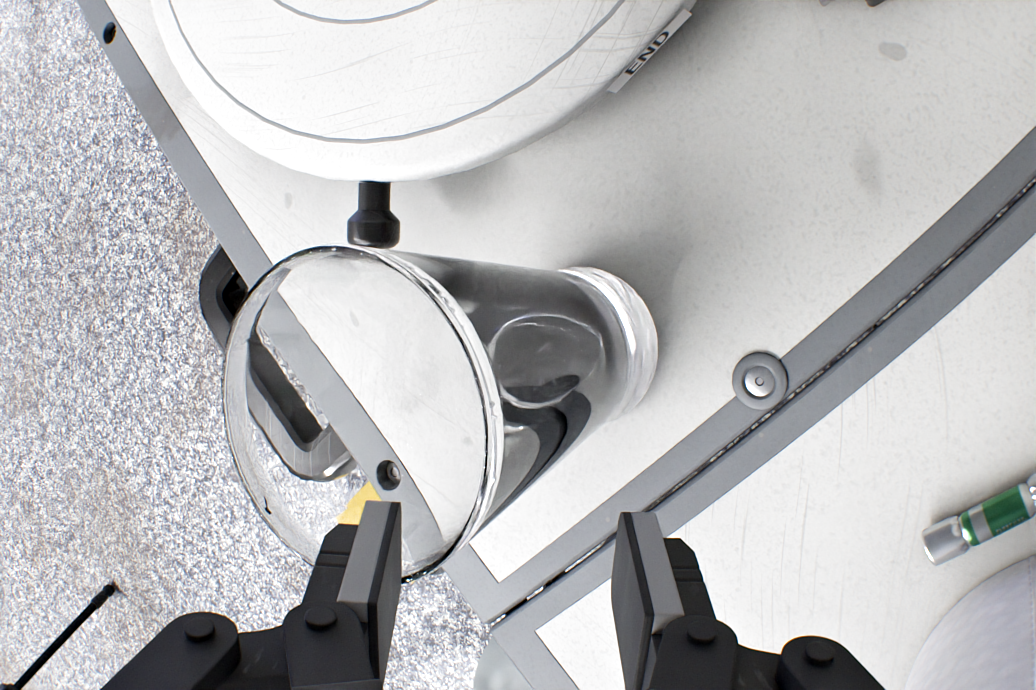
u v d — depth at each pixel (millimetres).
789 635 297
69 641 1763
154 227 1418
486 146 297
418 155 310
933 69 252
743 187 289
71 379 1599
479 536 357
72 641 1755
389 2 309
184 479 1453
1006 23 237
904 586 275
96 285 1521
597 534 331
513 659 356
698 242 299
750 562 302
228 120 354
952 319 260
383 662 151
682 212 301
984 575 261
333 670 122
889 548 277
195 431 1422
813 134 275
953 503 265
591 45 273
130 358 1490
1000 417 254
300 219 384
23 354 1689
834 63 268
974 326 256
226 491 1401
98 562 1637
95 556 1640
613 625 332
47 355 1637
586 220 318
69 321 1580
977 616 237
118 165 1454
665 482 315
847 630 287
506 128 292
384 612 151
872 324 274
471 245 343
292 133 337
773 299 289
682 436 310
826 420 284
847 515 283
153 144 1400
